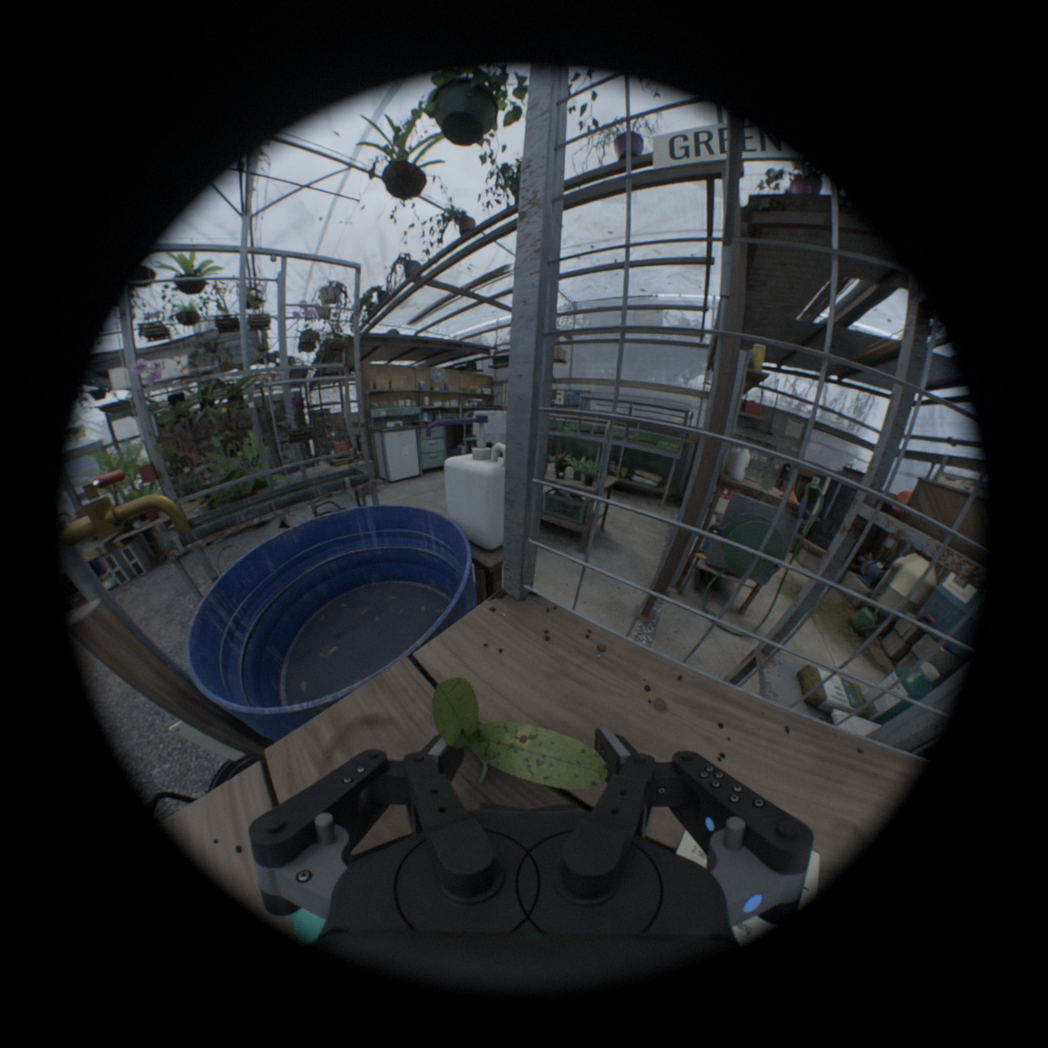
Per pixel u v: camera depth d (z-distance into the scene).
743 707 0.116
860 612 0.839
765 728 0.095
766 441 2.250
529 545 0.190
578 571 1.652
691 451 3.124
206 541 0.634
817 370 1.391
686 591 1.458
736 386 0.852
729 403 0.822
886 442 0.133
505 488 0.188
